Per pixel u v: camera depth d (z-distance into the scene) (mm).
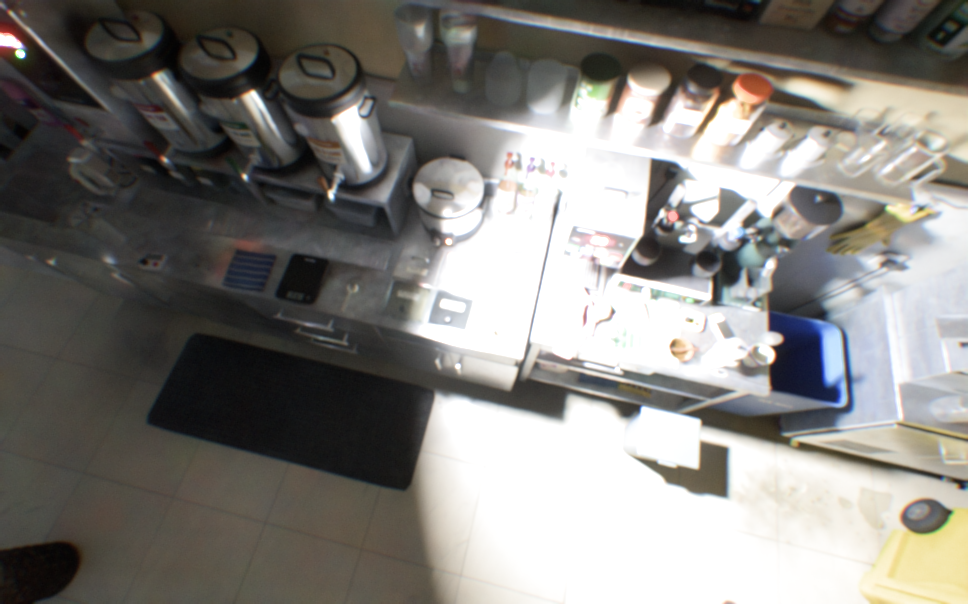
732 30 850
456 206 1488
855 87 1064
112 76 1219
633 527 2078
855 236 1486
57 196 1962
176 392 2286
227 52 1191
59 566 1872
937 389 1558
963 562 1734
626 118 1112
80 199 1744
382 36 1243
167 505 2080
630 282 1549
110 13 1318
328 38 1293
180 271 1625
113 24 1228
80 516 2056
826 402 1712
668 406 2121
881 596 1866
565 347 1512
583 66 1044
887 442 1774
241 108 1246
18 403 2256
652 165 1442
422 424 2244
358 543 2031
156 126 1410
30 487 2101
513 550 2031
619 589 1977
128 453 2170
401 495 2116
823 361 1879
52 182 1930
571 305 1510
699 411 2301
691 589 1982
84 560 1985
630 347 1537
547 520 2084
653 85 1023
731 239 1300
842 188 1078
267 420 2238
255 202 1753
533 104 1168
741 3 828
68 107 1415
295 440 2202
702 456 2212
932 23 806
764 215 1537
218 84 1163
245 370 2339
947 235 1422
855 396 1752
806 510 2120
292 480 2134
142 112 1358
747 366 1506
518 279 1631
